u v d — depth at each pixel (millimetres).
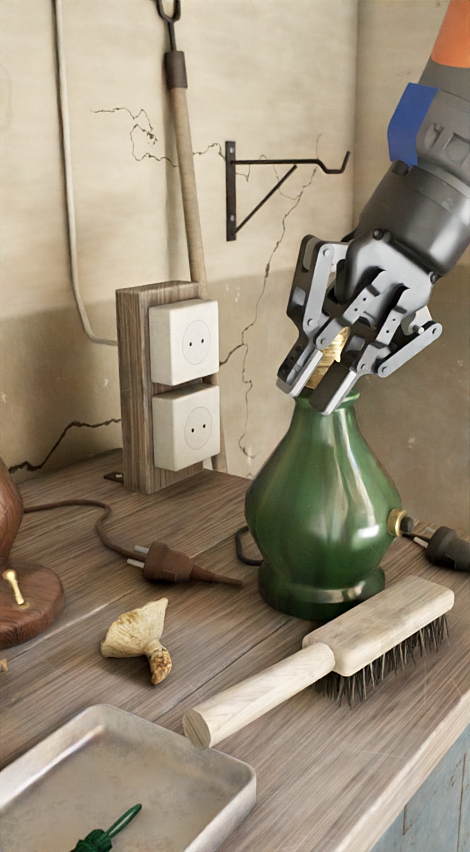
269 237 1393
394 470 1667
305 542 681
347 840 485
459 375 1541
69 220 1037
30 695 620
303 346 595
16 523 695
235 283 1340
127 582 788
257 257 1376
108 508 945
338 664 590
